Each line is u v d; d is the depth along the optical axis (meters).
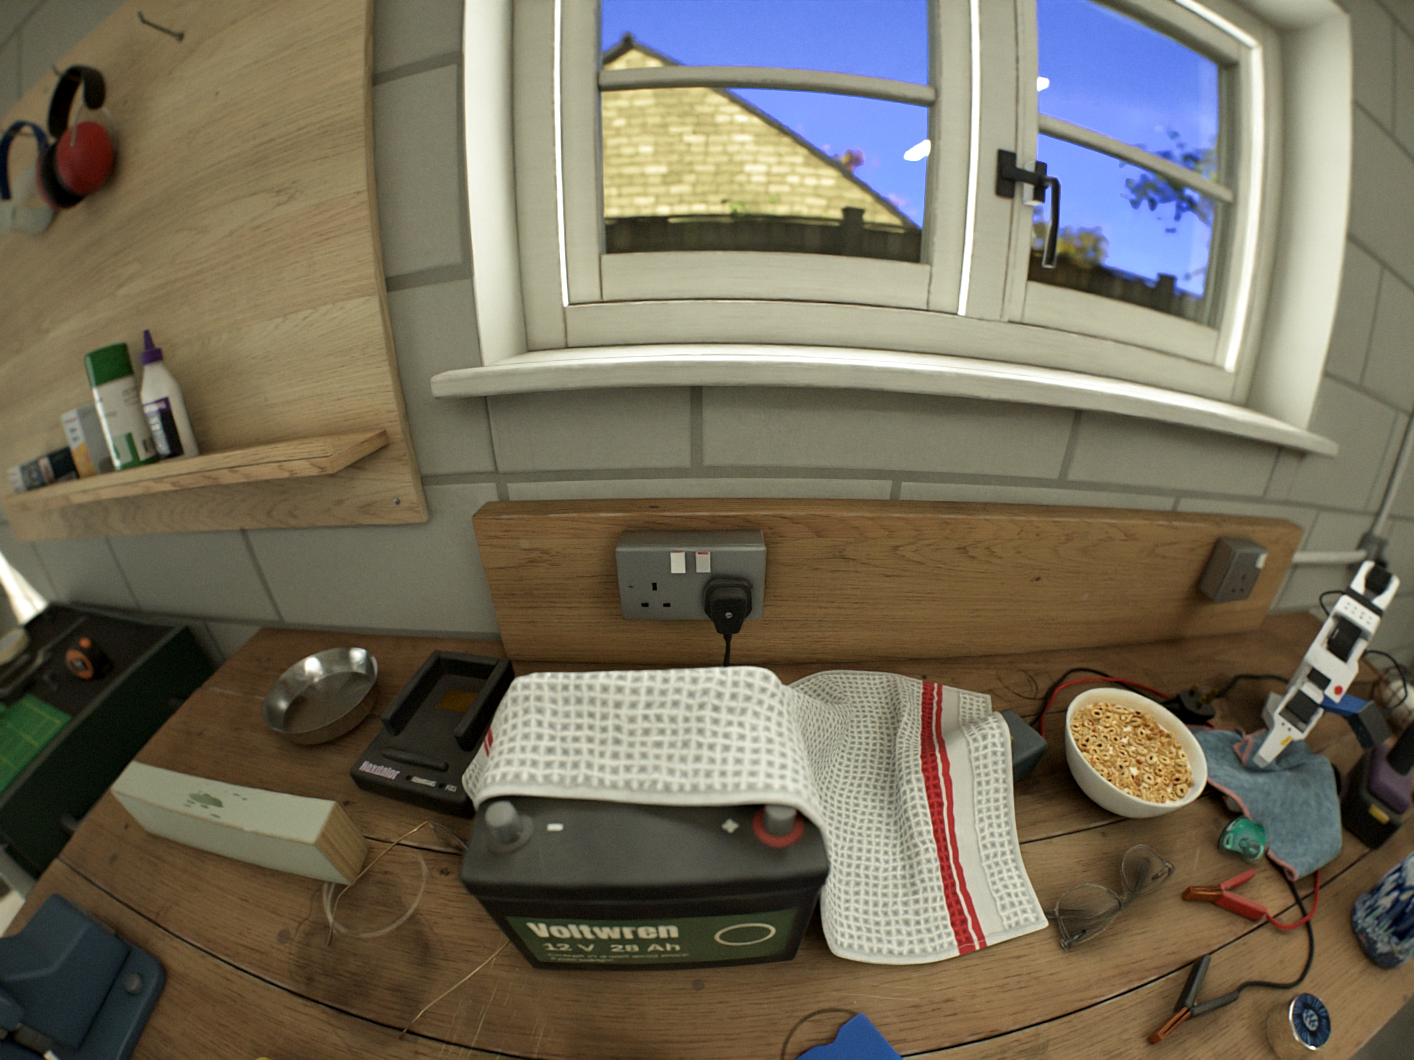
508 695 0.293
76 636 0.524
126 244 0.328
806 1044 0.246
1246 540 0.505
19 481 0.394
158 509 0.513
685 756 0.272
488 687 0.474
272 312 0.405
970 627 0.577
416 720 0.462
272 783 0.396
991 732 0.396
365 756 0.413
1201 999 0.204
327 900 0.305
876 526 0.510
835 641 0.583
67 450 0.424
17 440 0.425
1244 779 0.335
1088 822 0.373
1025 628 0.580
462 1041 0.234
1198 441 0.498
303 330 0.419
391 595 0.610
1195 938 0.249
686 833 0.246
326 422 0.471
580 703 0.288
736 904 0.237
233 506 0.517
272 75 0.275
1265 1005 0.175
